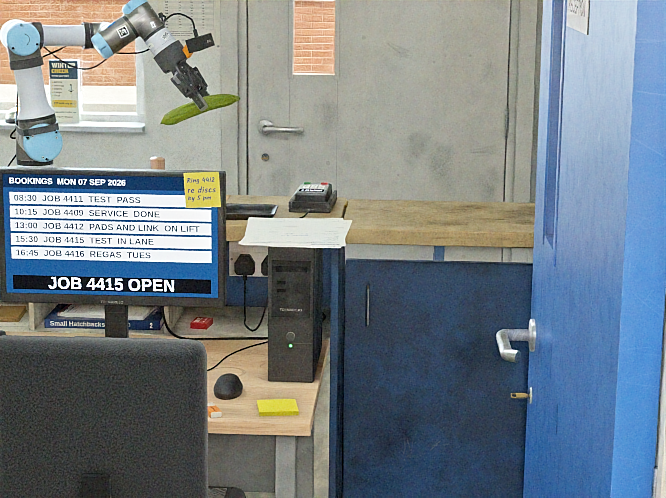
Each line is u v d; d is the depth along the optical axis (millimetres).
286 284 2951
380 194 4849
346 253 4898
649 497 1486
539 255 2222
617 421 1471
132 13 3378
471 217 3397
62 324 3393
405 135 4804
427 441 3643
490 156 4801
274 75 4788
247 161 4874
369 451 3657
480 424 3626
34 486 2643
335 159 4834
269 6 4742
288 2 4736
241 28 4759
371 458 3661
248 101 4811
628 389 1463
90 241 3140
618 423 1471
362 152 4824
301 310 2961
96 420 2612
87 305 3489
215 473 3353
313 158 4837
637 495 1486
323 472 3401
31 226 3141
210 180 3096
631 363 1458
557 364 1965
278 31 4757
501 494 3661
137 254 3140
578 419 1743
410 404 3626
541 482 2130
